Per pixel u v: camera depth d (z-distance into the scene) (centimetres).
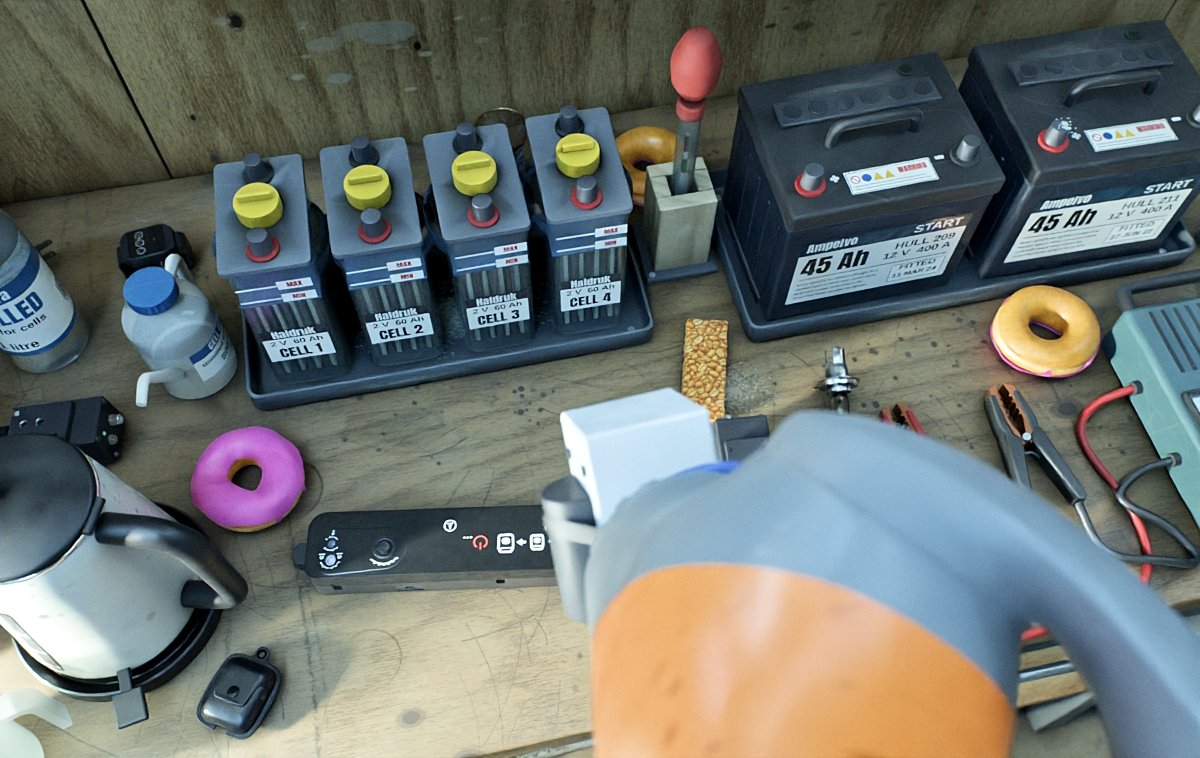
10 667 92.9
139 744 89.7
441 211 93.4
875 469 31.9
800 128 101.3
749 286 113.2
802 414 35.4
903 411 104.1
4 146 112.0
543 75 119.2
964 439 104.8
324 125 118.7
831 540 31.1
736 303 111.3
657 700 30.4
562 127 97.6
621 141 118.7
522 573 93.4
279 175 95.2
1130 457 103.9
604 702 33.4
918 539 31.1
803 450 33.7
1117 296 108.3
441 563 92.9
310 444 103.9
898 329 111.1
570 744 145.6
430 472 102.5
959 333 110.9
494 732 90.4
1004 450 102.9
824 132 101.0
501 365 107.1
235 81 111.1
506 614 95.5
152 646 88.9
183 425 104.8
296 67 111.2
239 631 94.6
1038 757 175.0
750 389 107.4
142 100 110.7
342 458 103.2
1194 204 119.7
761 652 29.4
